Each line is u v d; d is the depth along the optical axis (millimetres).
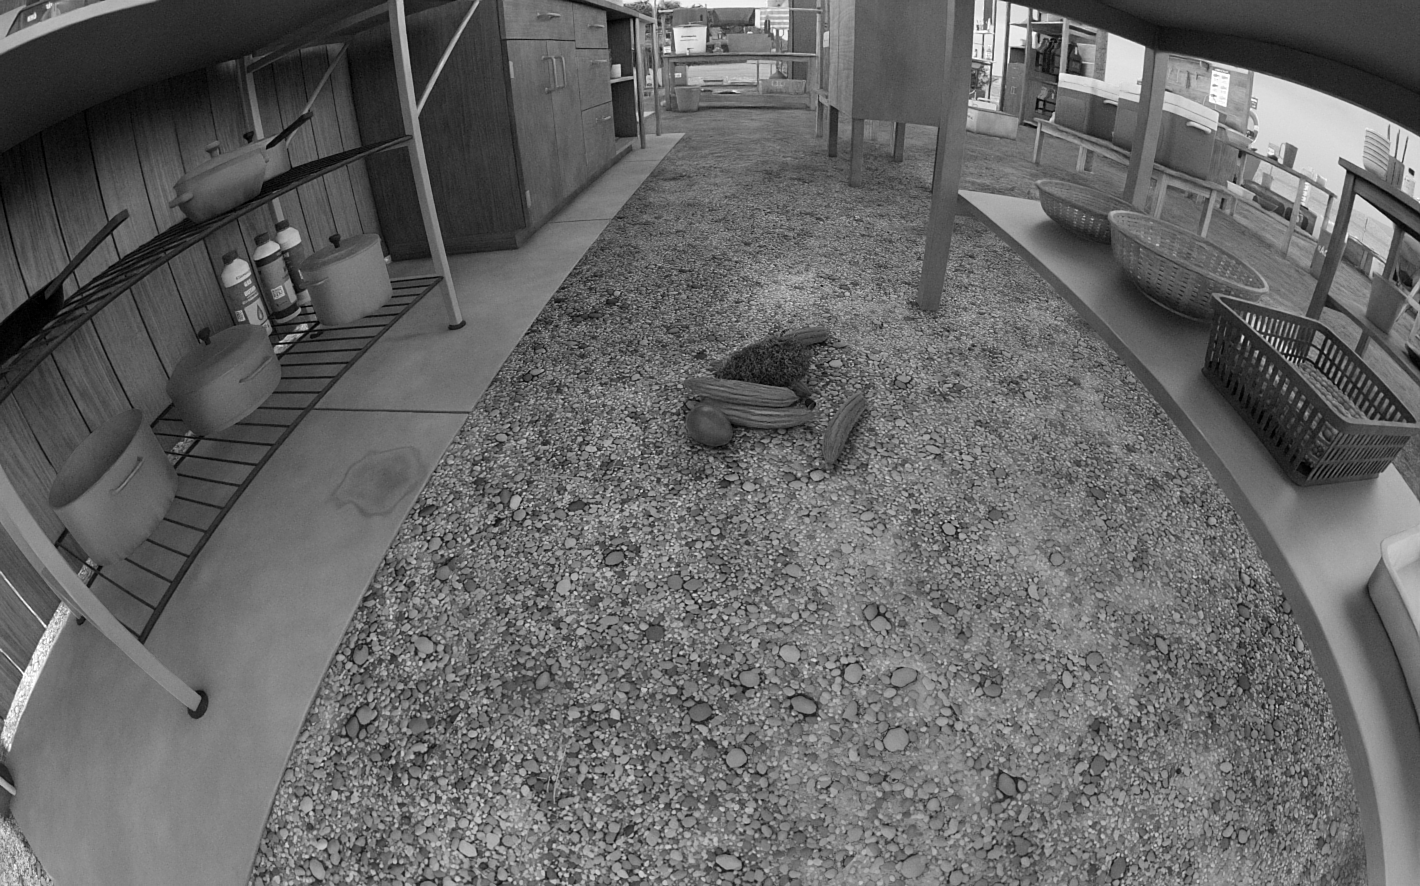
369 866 334
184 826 282
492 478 793
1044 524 677
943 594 604
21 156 263
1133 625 523
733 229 1693
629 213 1894
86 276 523
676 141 3295
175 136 679
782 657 554
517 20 1248
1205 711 400
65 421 500
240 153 515
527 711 501
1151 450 780
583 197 2127
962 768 429
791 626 586
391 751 444
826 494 751
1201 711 402
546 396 964
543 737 478
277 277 939
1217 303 410
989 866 340
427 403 952
